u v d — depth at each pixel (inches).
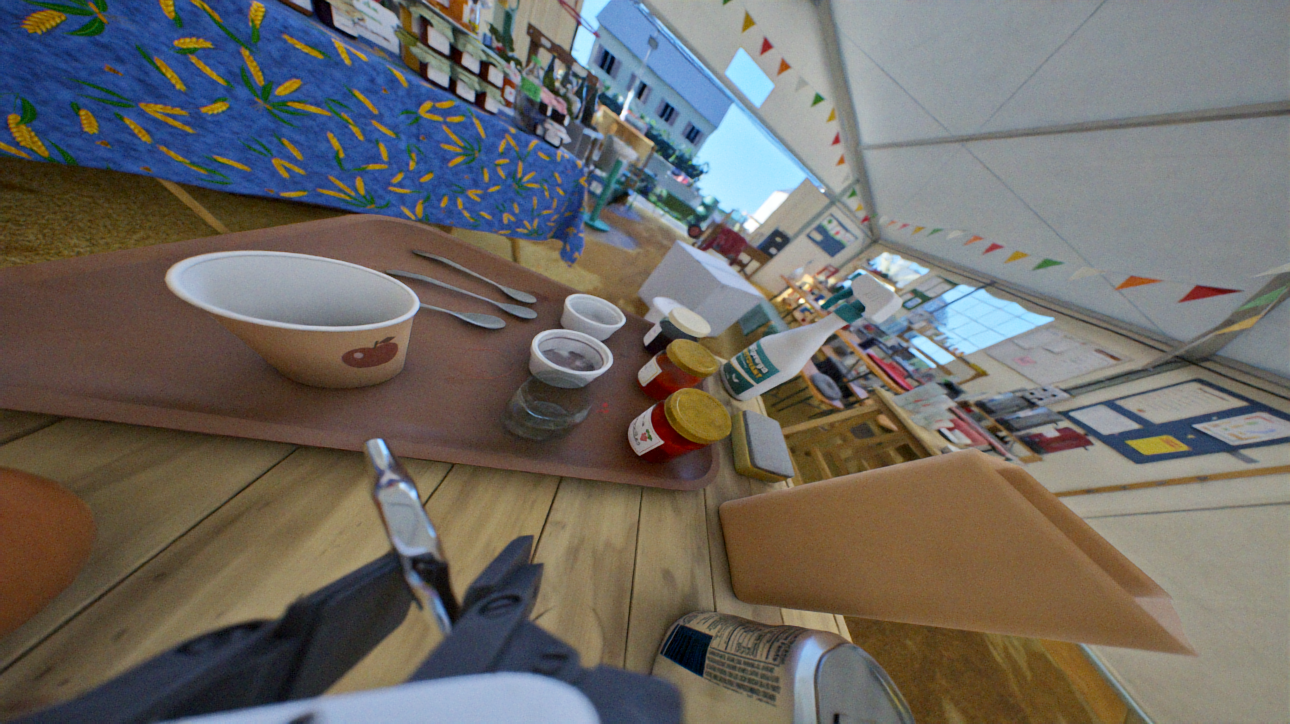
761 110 154.52
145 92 21.42
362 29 30.27
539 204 49.71
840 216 203.02
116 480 4.35
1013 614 4.30
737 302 78.74
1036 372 110.49
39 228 25.17
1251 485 70.19
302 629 2.34
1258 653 61.43
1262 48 49.79
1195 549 71.74
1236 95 54.86
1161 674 67.88
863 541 6.28
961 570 4.93
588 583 6.63
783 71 137.50
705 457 11.08
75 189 28.68
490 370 9.20
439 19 27.71
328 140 29.06
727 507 9.82
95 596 3.70
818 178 181.02
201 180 26.36
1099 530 83.60
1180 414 82.01
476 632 2.18
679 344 11.31
